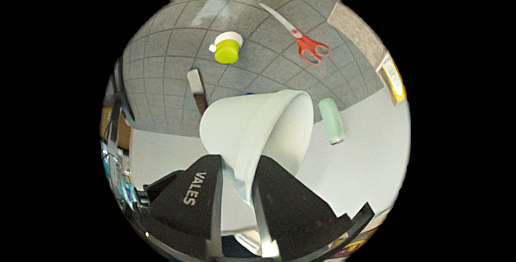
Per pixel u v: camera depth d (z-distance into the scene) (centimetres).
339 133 36.4
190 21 11.0
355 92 35.4
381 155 27.7
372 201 23.3
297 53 23.0
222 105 11.4
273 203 5.2
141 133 50.2
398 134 15.1
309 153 67.9
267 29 16.9
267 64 26.8
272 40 19.8
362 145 40.0
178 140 65.6
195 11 8.7
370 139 35.9
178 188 5.2
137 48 6.9
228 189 73.1
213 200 5.0
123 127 92.6
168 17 5.7
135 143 45.2
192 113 44.8
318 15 10.3
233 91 36.0
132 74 14.0
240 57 24.0
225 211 66.3
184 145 67.0
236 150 7.7
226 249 191.2
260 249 161.9
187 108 40.8
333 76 29.3
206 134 11.5
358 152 41.6
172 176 10.9
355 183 39.1
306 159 69.1
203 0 6.0
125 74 10.6
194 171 6.9
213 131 10.3
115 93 9.9
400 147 12.0
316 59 24.0
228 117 9.4
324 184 55.5
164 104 35.0
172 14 5.6
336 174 50.6
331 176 53.0
